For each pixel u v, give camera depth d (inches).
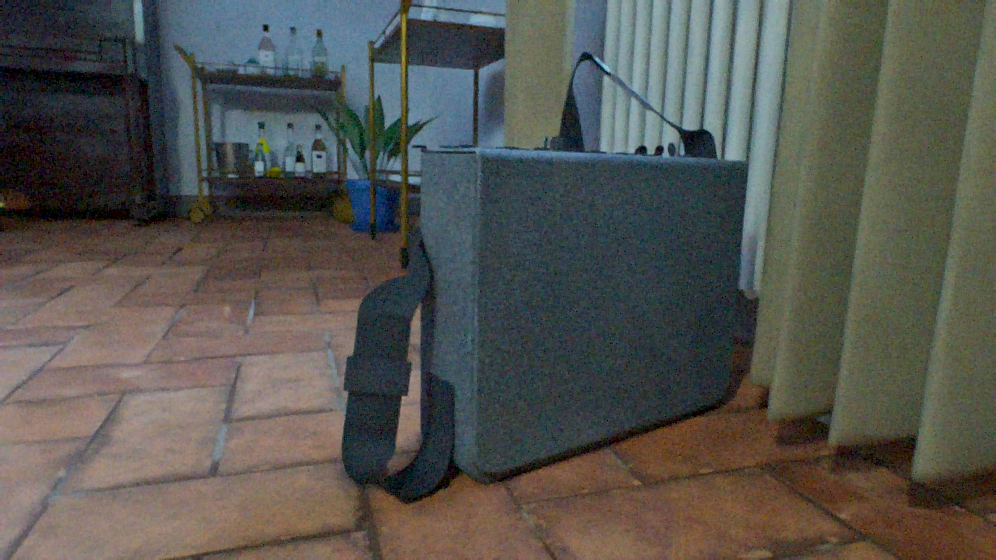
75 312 49.07
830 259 25.25
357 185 107.94
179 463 25.36
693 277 29.08
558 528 21.51
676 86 43.20
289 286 61.42
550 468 25.79
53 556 19.31
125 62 103.79
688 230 28.34
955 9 21.29
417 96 142.90
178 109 127.97
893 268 22.76
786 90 27.94
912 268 22.94
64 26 107.83
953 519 22.76
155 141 117.55
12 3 104.98
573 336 25.14
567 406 25.59
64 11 107.46
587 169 24.17
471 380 22.99
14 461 25.17
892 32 21.15
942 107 21.92
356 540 20.52
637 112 47.84
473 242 22.07
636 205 26.08
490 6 99.31
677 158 27.41
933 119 21.93
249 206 135.56
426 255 24.71
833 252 25.23
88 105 111.72
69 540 20.14
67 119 111.08
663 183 26.85
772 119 34.93
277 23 131.00
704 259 29.37
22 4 105.43
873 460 27.41
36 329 44.02
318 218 134.17
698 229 28.75
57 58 100.69
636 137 48.17
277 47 131.81
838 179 24.60
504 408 23.63
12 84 107.89
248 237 98.71
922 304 23.40
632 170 25.62
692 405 30.70
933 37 21.32
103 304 51.97
